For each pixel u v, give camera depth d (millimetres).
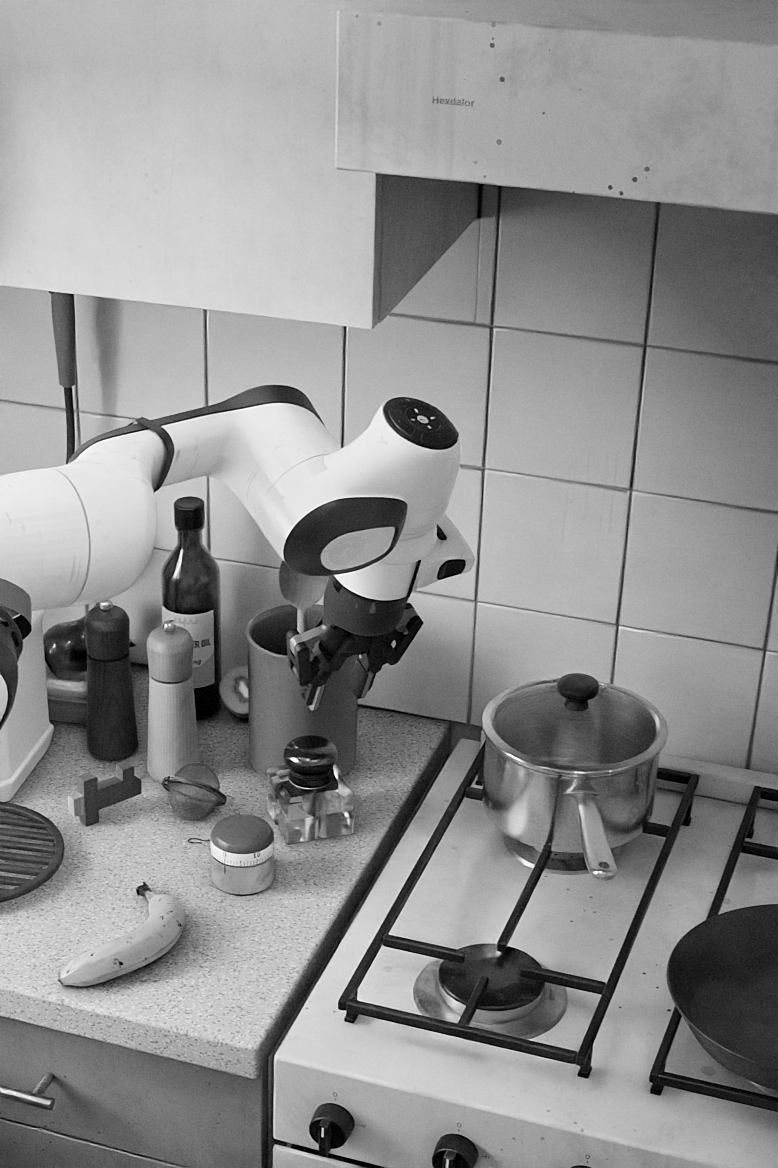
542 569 2238
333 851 2195
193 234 1849
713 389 2058
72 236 1897
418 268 1916
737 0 1538
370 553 1853
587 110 1513
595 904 2116
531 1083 1904
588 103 1510
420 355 2163
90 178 1859
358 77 1567
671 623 2211
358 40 1552
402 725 2388
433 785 2301
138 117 1810
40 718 2331
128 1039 2006
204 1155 2081
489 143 1555
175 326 2257
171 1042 1985
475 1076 1915
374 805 2260
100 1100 2097
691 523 2143
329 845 2204
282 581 2132
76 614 2513
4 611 1658
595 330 2075
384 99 1568
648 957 2044
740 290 1995
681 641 2218
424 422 1830
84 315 2294
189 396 2296
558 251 2047
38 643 2288
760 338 2012
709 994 1920
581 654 2274
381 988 2022
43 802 2290
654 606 2209
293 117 1756
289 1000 2015
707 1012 1900
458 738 2403
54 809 2278
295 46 1722
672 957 1905
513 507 2213
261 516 1853
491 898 2131
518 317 2099
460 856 2191
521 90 1524
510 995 1965
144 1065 2047
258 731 2283
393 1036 1964
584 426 2133
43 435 2397
